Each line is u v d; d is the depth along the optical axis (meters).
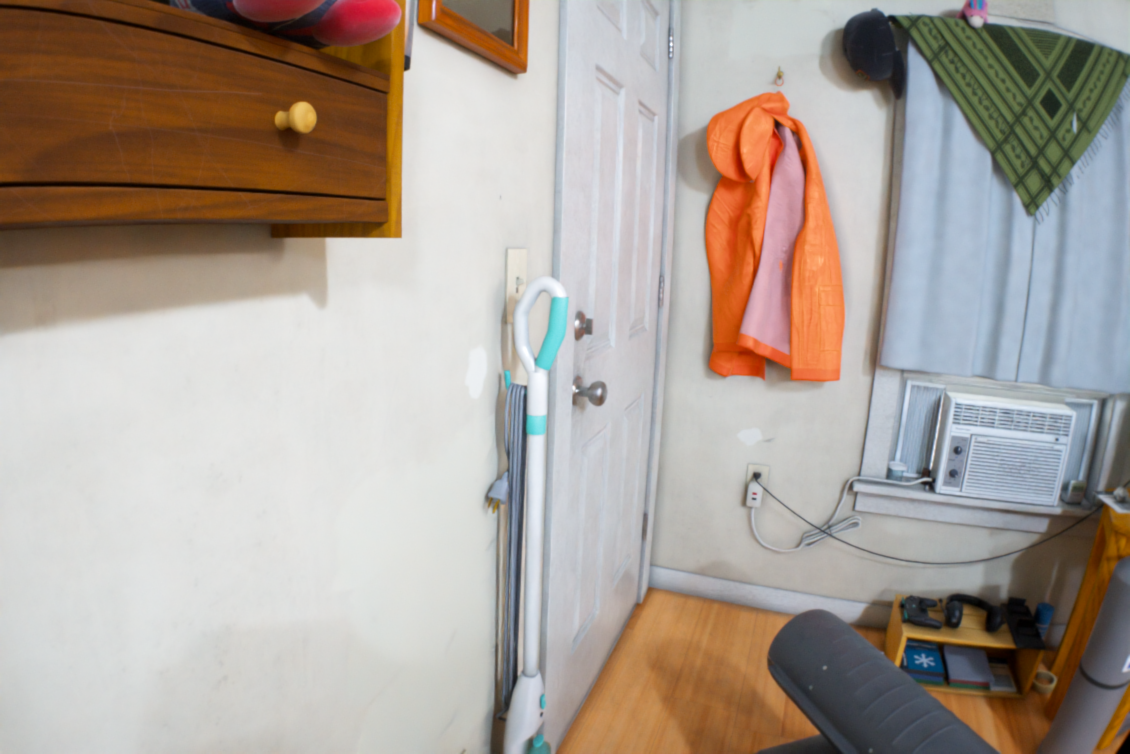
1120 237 1.433
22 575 0.349
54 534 0.374
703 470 2.177
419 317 0.775
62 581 0.379
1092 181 1.457
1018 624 1.584
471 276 0.884
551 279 0.919
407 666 0.822
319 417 0.626
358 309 0.666
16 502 0.347
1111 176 1.428
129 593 0.433
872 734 0.974
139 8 0.269
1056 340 1.563
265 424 0.559
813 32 1.789
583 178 1.258
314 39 0.394
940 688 1.632
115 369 0.415
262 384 0.552
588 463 1.486
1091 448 1.693
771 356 1.929
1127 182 1.381
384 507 0.745
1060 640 1.725
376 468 0.724
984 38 1.495
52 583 0.371
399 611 0.793
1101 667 1.073
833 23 1.759
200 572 0.499
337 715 0.685
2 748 0.307
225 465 0.519
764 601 2.151
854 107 1.785
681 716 1.630
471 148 0.844
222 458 0.515
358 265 0.658
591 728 1.589
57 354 0.371
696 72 1.957
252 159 0.359
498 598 1.080
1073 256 1.501
